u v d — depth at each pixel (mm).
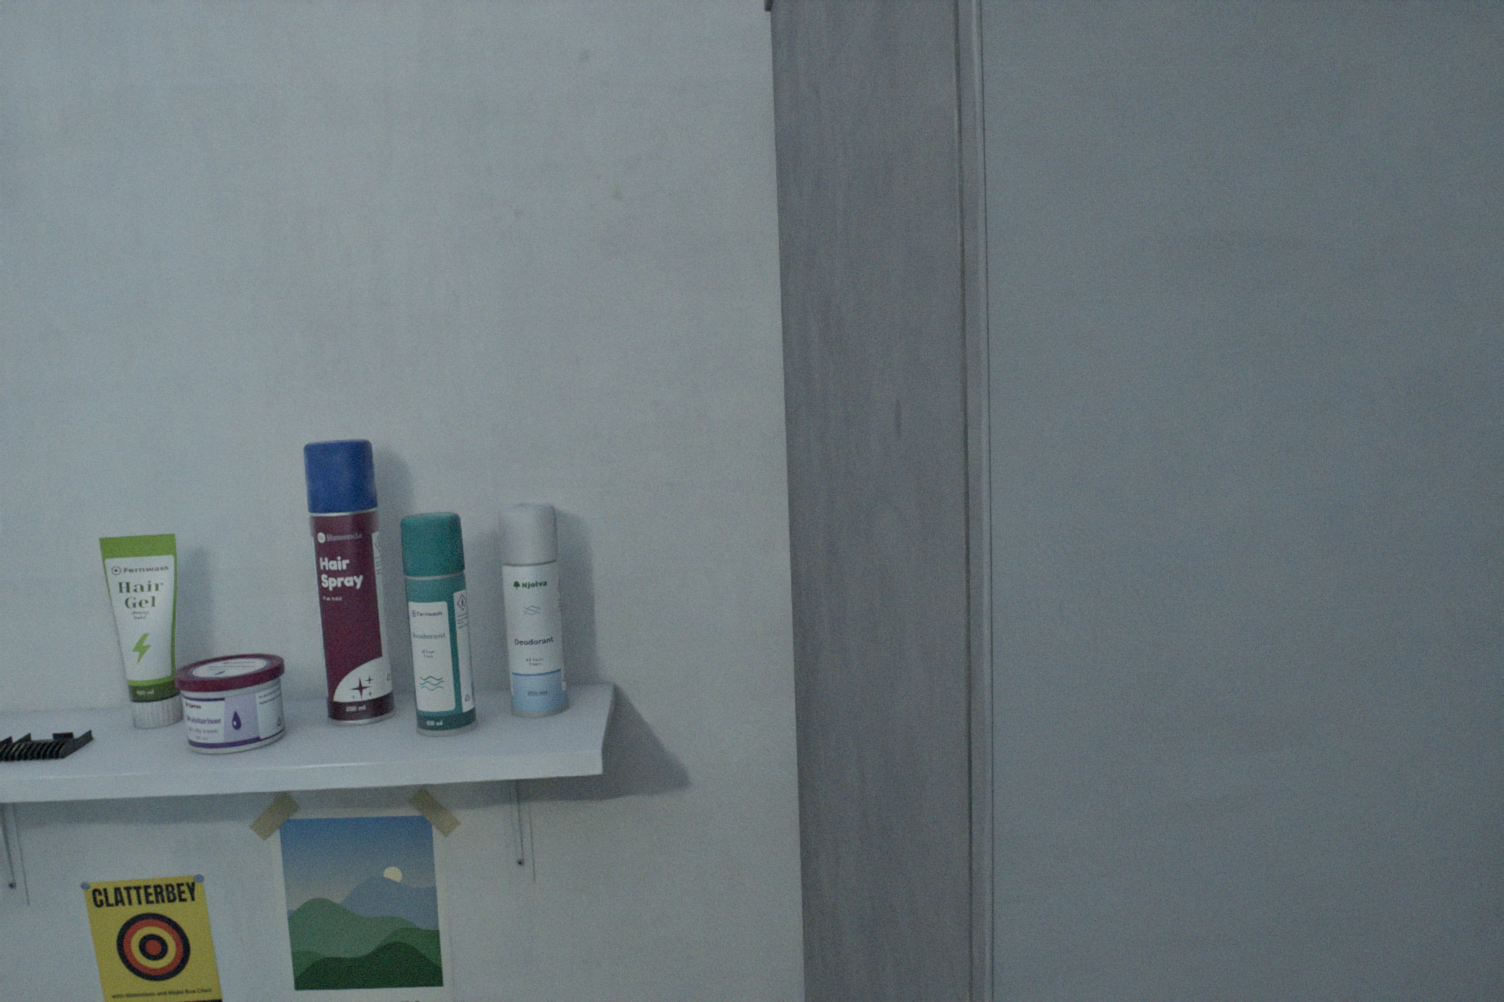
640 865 938
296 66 839
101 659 884
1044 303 312
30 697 884
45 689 884
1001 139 305
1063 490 319
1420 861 342
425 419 879
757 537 910
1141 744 330
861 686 550
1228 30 306
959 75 319
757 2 857
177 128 838
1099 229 310
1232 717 331
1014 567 321
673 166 869
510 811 921
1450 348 322
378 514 886
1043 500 319
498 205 863
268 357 865
